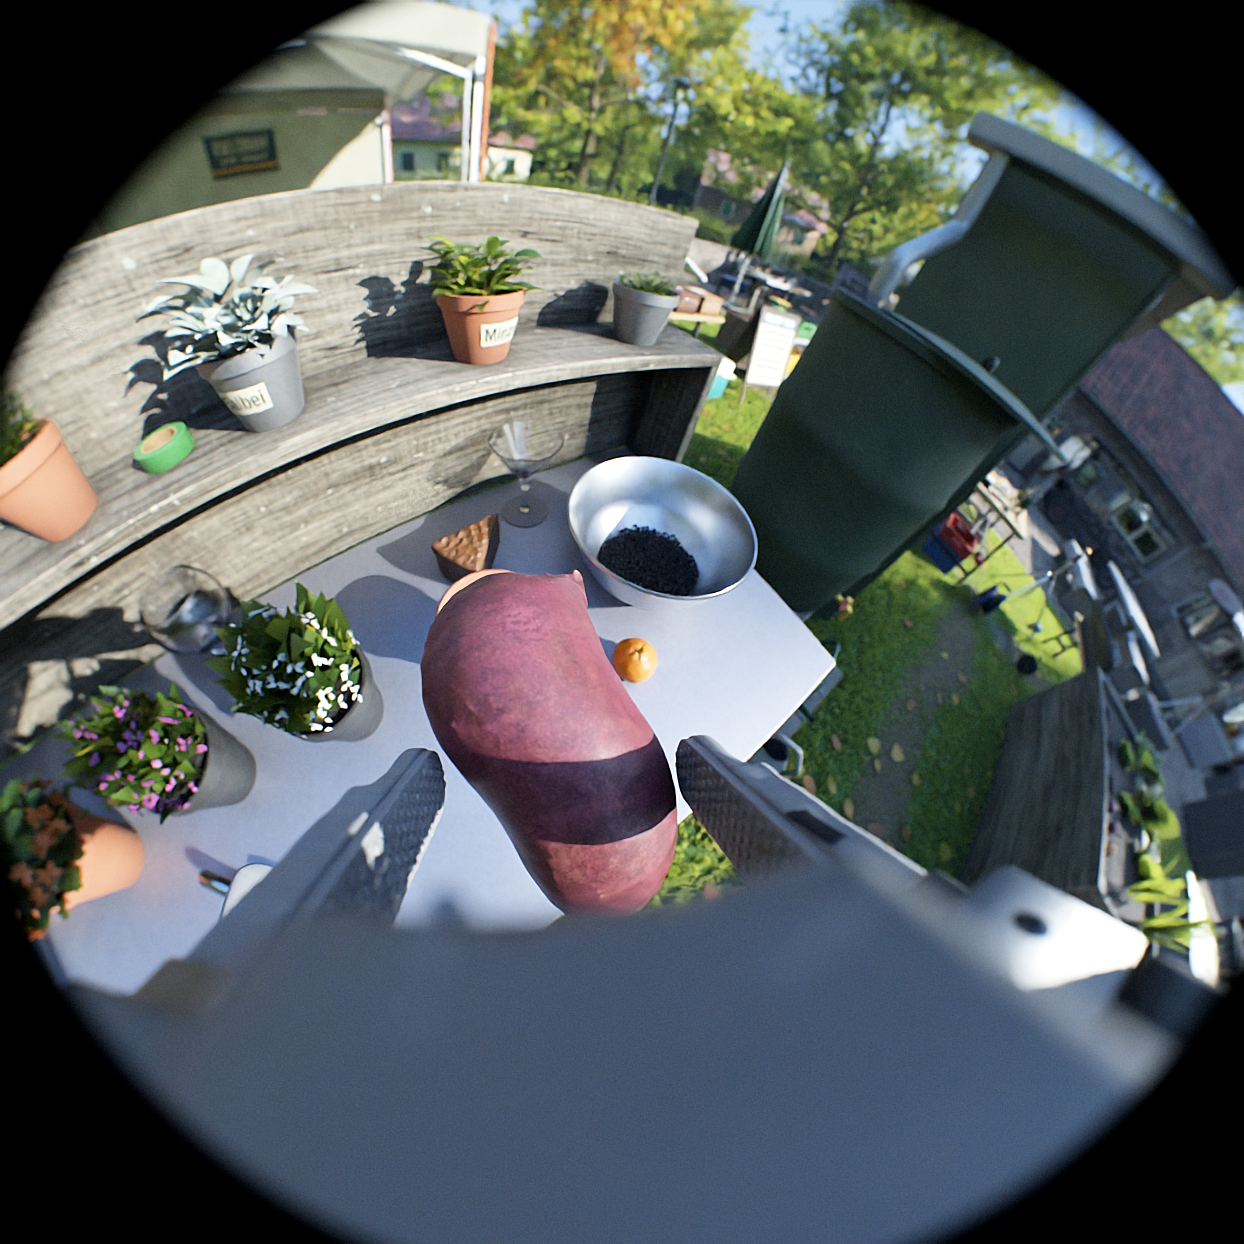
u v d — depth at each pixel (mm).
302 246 167
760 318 2311
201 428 201
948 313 722
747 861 81
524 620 116
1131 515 4063
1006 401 414
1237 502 2926
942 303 717
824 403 689
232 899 63
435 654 108
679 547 612
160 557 250
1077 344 498
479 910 322
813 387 701
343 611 437
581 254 344
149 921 171
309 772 333
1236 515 2975
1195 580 4012
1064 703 1501
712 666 542
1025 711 1802
